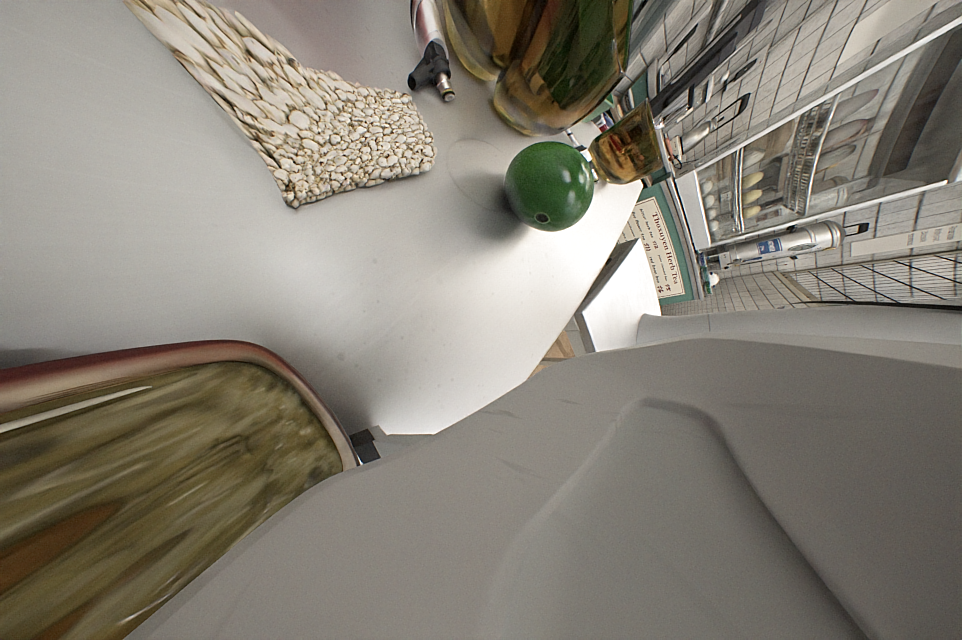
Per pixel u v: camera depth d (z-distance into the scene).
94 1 0.066
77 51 0.062
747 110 1.685
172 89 0.067
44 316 0.053
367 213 0.098
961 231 1.730
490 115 0.156
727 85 1.663
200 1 0.069
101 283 0.055
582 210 0.116
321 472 0.051
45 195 0.056
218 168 0.066
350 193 0.094
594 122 0.306
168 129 0.064
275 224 0.073
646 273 0.447
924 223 1.736
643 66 1.080
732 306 1.876
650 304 0.438
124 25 0.067
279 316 0.072
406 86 0.115
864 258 1.854
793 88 1.618
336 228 0.090
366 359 0.092
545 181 0.105
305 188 0.075
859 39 1.538
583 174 0.104
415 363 0.103
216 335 0.060
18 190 0.055
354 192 0.095
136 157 0.061
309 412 0.054
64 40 0.062
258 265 0.068
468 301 0.123
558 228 0.126
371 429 0.079
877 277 1.892
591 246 0.202
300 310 0.078
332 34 0.095
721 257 1.959
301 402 0.053
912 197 1.696
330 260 0.087
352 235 0.094
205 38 0.068
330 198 0.088
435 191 0.119
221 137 0.068
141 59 0.066
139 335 0.056
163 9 0.065
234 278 0.064
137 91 0.064
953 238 1.747
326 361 0.082
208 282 0.061
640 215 1.425
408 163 0.105
